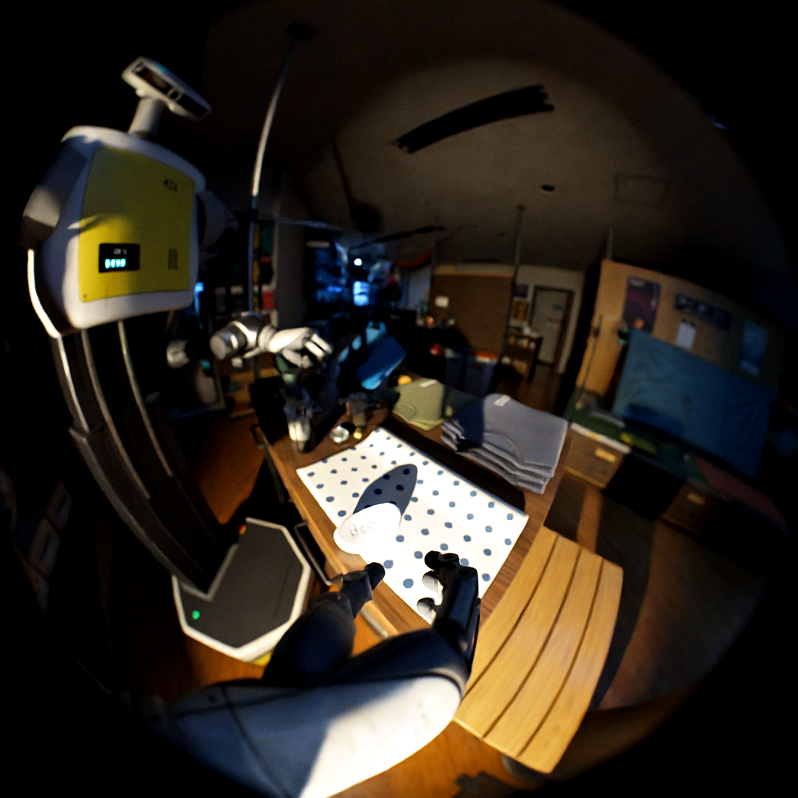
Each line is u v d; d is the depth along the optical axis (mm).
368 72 483
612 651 327
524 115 649
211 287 1455
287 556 643
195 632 286
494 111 705
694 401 994
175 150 627
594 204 1313
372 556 244
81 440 158
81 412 158
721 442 726
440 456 453
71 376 135
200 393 1665
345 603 83
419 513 315
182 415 1592
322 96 635
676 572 492
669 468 836
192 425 1648
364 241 4428
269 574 562
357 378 691
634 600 495
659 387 1273
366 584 114
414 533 281
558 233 2313
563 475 1495
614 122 369
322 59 351
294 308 2550
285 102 618
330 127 956
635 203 953
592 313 3648
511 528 277
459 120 901
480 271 5565
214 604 397
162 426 373
